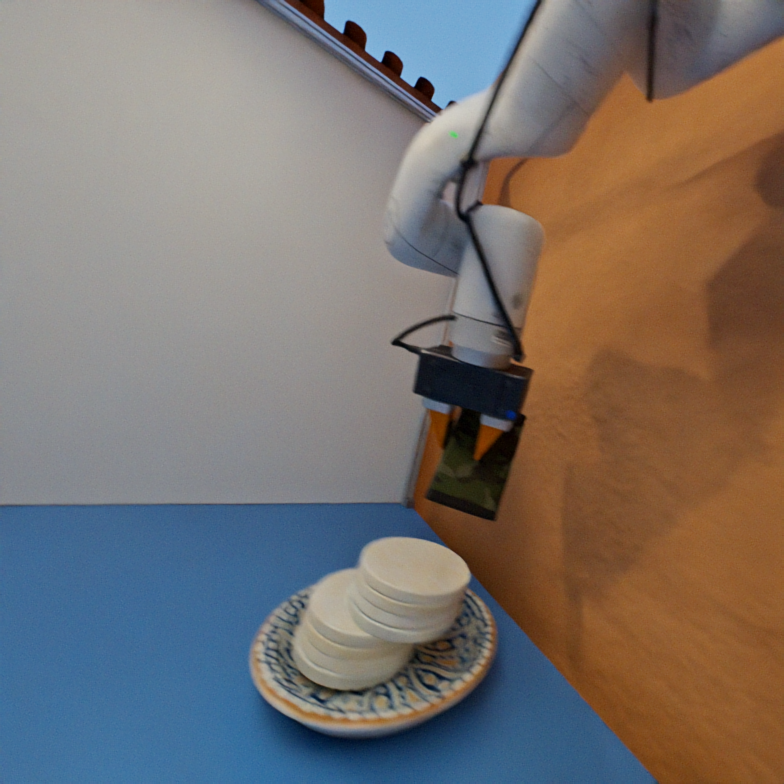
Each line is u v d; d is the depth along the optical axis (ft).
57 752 0.612
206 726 0.702
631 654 1.041
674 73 0.897
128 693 0.737
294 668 0.850
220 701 0.758
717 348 1.054
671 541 1.025
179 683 0.781
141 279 1.598
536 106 0.848
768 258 0.996
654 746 0.930
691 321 1.147
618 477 1.232
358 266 2.179
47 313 1.433
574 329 1.635
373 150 2.234
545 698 0.938
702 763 0.836
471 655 0.966
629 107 1.707
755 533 0.862
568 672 1.204
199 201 1.720
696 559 0.958
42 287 1.425
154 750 0.643
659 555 1.044
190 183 1.700
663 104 1.513
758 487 0.880
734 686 0.822
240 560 1.306
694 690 0.886
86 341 1.497
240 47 1.817
